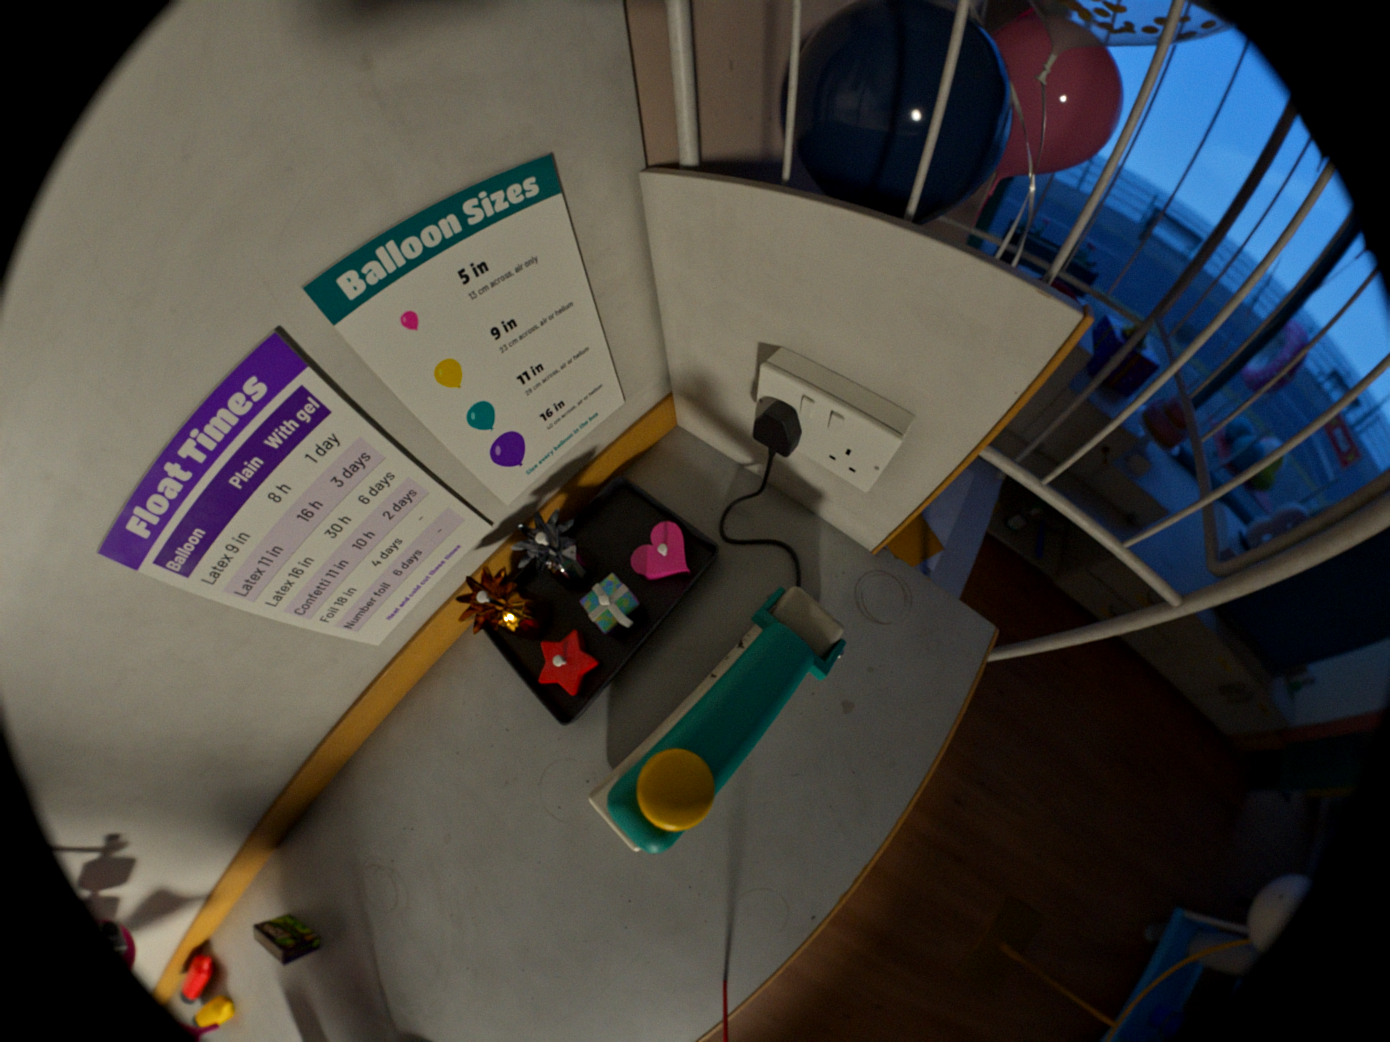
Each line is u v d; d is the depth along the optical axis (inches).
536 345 12.27
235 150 2.63
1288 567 3.61
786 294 10.92
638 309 15.35
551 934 10.41
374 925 9.47
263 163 3.27
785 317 11.68
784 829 12.61
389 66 3.80
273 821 10.11
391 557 11.84
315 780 12.24
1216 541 7.19
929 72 6.32
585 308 12.95
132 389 3.01
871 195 11.22
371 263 6.52
